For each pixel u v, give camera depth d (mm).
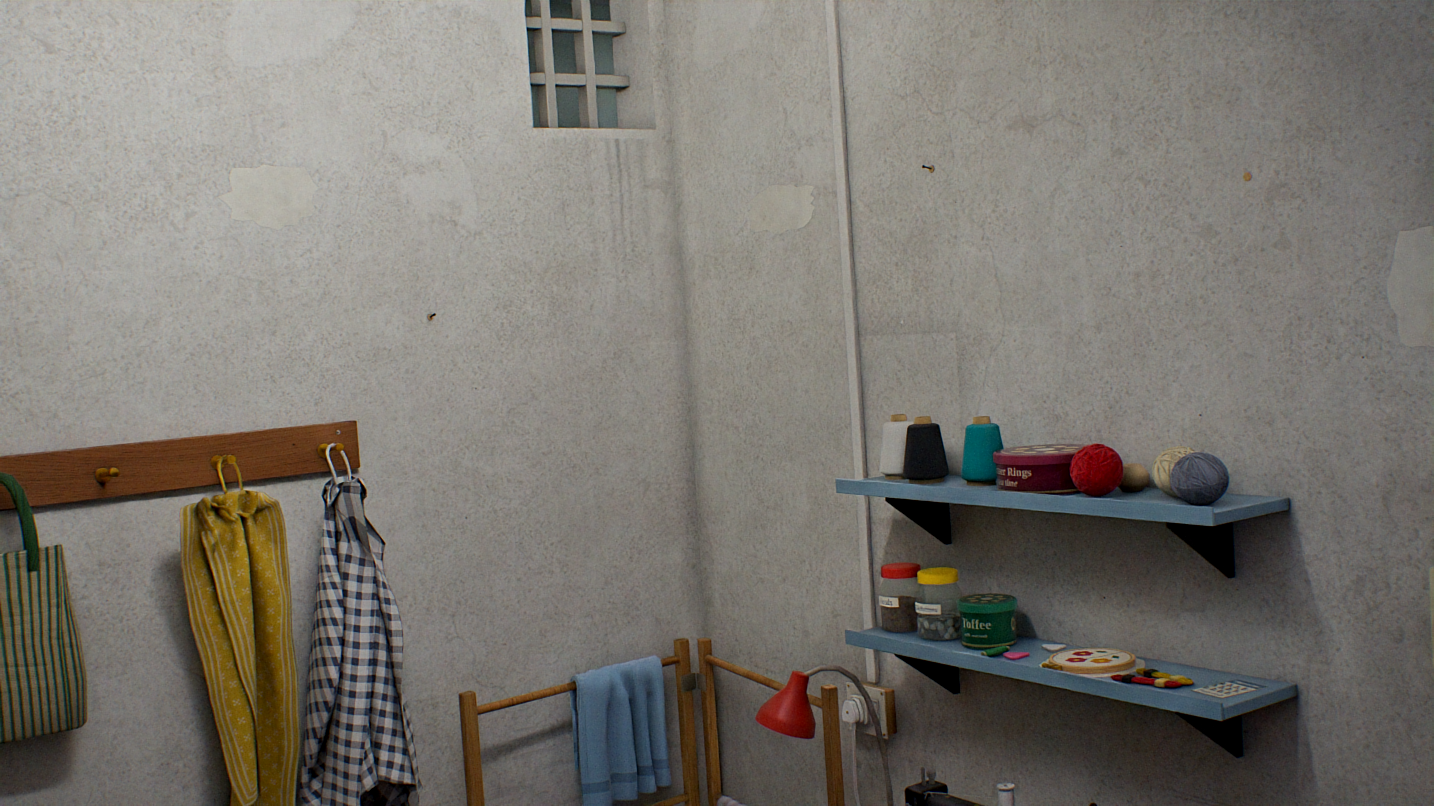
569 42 4718
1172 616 2450
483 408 3172
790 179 3116
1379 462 2143
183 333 2822
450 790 3135
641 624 3395
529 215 3229
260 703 2868
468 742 3027
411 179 3077
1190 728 2440
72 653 2618
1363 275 2138
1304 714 2272
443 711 3125
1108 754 2579
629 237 3371
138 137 2773
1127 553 2512
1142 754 2522
